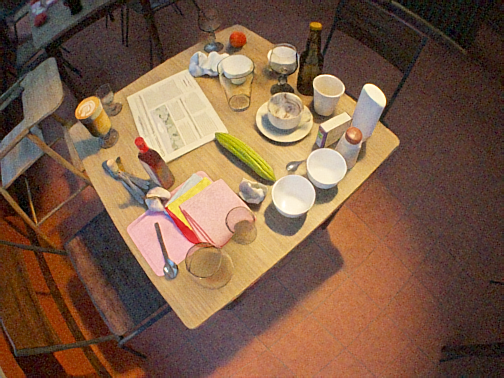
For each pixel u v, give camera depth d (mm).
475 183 1469
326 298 1251
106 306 824
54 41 1160
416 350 1087
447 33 1925
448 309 1161
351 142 612
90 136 769
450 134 1633
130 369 1097
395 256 1317
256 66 858
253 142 735
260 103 790
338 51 1969
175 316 1231
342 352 1129
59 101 871
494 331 1042
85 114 622
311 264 1327
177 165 713
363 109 625
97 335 1168
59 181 1564
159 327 1205
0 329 591
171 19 2246
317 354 1134
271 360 1132
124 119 788
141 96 816
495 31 2404
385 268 1295
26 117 854
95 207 1481
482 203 1407
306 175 691
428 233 1356
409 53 898
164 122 766
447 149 1581
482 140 1612
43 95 898
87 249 912
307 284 1286
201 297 575
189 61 882
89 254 904
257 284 1295
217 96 807
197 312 560
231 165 708
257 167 667
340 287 1270
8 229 1105
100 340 720
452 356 1033
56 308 1112
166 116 775
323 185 626
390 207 1433
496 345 656
